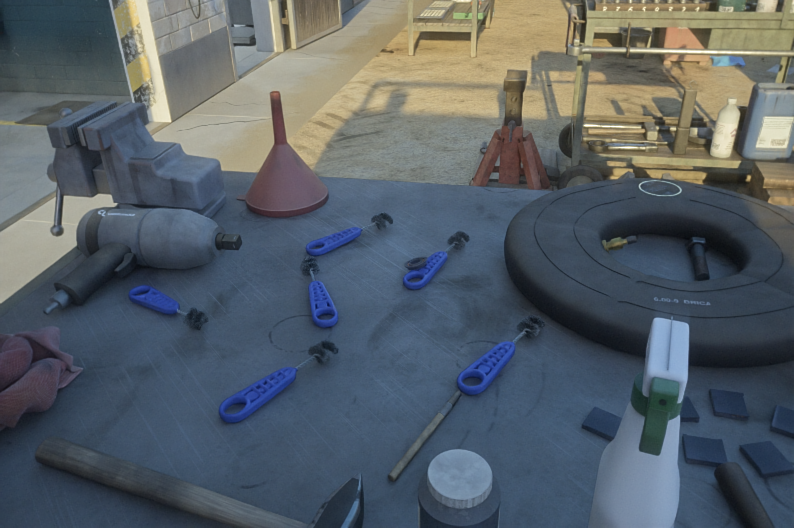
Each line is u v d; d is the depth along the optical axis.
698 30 2.737
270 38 5.751
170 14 4.032
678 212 1.076
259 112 4.275
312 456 0.710
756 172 2.547
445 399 0.782
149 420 0.764
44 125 4.156
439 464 0.574
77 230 1.045
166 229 1.003
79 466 0.678
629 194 1.124
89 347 0.889
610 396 0.779
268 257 1.089
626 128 3.083
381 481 0.678
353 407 0.774
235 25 6.917
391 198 1.277
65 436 0.746
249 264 1.071
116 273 0.994
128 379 0.829
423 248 1.102
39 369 0.779
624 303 0.846
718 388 0.786
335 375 0.825
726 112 2.672
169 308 0.936
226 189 1.336
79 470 0.678
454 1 6.075
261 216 1.224
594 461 0.693
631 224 1.084
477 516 0.549
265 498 0.663
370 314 0.939
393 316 0.933
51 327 0.864
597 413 0.745
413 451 0.702
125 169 1.149
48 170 1.230
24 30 4.607
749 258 0.952
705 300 0.845
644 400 0.458
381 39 6.115
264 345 0.882
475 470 0.567
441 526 0.552
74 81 4.722
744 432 0.723
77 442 0.737
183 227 1.006
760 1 2.456
